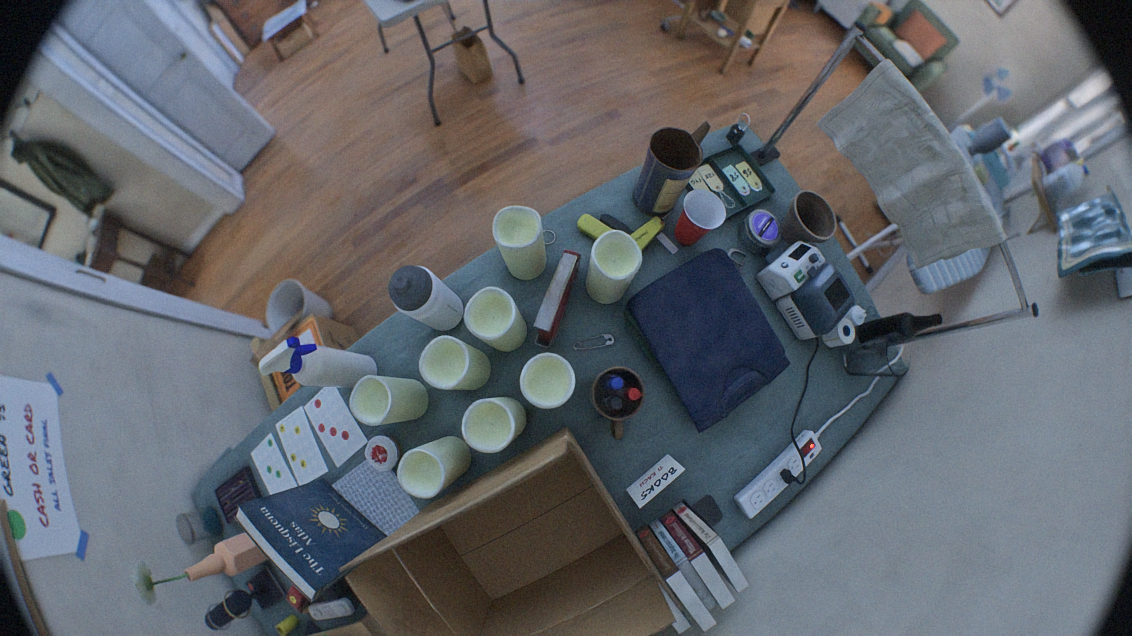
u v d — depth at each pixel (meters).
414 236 1.430
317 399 0.604
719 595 0.395
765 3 1.061
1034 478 0.151
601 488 0.317
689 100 1.547
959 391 0.413
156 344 0.639
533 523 0.573
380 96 1.555
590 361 0.619
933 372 0.531
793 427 0.580
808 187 1.488
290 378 1.040
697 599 0.384
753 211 0.608
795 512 0.563
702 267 0.582
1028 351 0.272
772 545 0.526
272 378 1.052
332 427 0.597
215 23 1.179
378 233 1.433
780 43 1.672
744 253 0.639
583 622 0.372
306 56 1.656
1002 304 0.414
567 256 0.543
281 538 0.368
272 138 1.539
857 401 0.610
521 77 1.504
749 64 1.608
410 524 0.434
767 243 0.599
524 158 1.482
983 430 0.298
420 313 0.476
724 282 0.578
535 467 0.324
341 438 0.595
